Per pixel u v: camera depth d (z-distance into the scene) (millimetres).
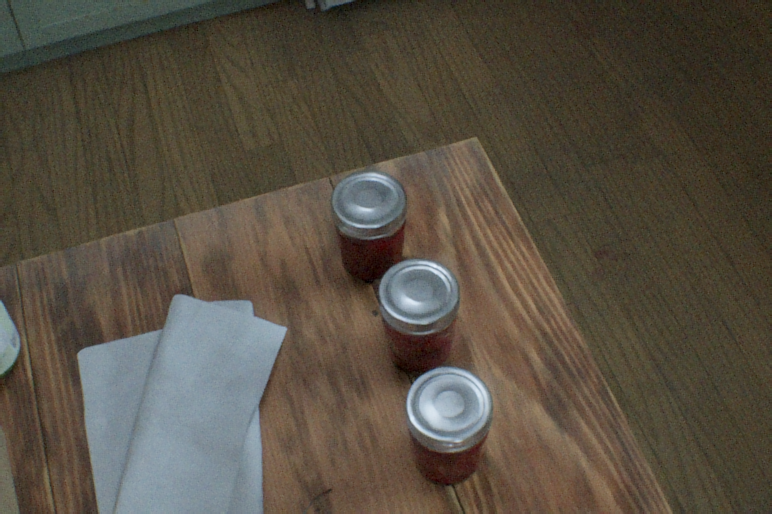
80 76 2417
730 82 2332
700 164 2186
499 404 1012
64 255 1140
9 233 2141
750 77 2340
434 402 902
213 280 1113
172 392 1001
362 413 1012
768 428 1810
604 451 977
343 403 1019
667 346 1922
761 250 2046
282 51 2438
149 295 1104
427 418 894
